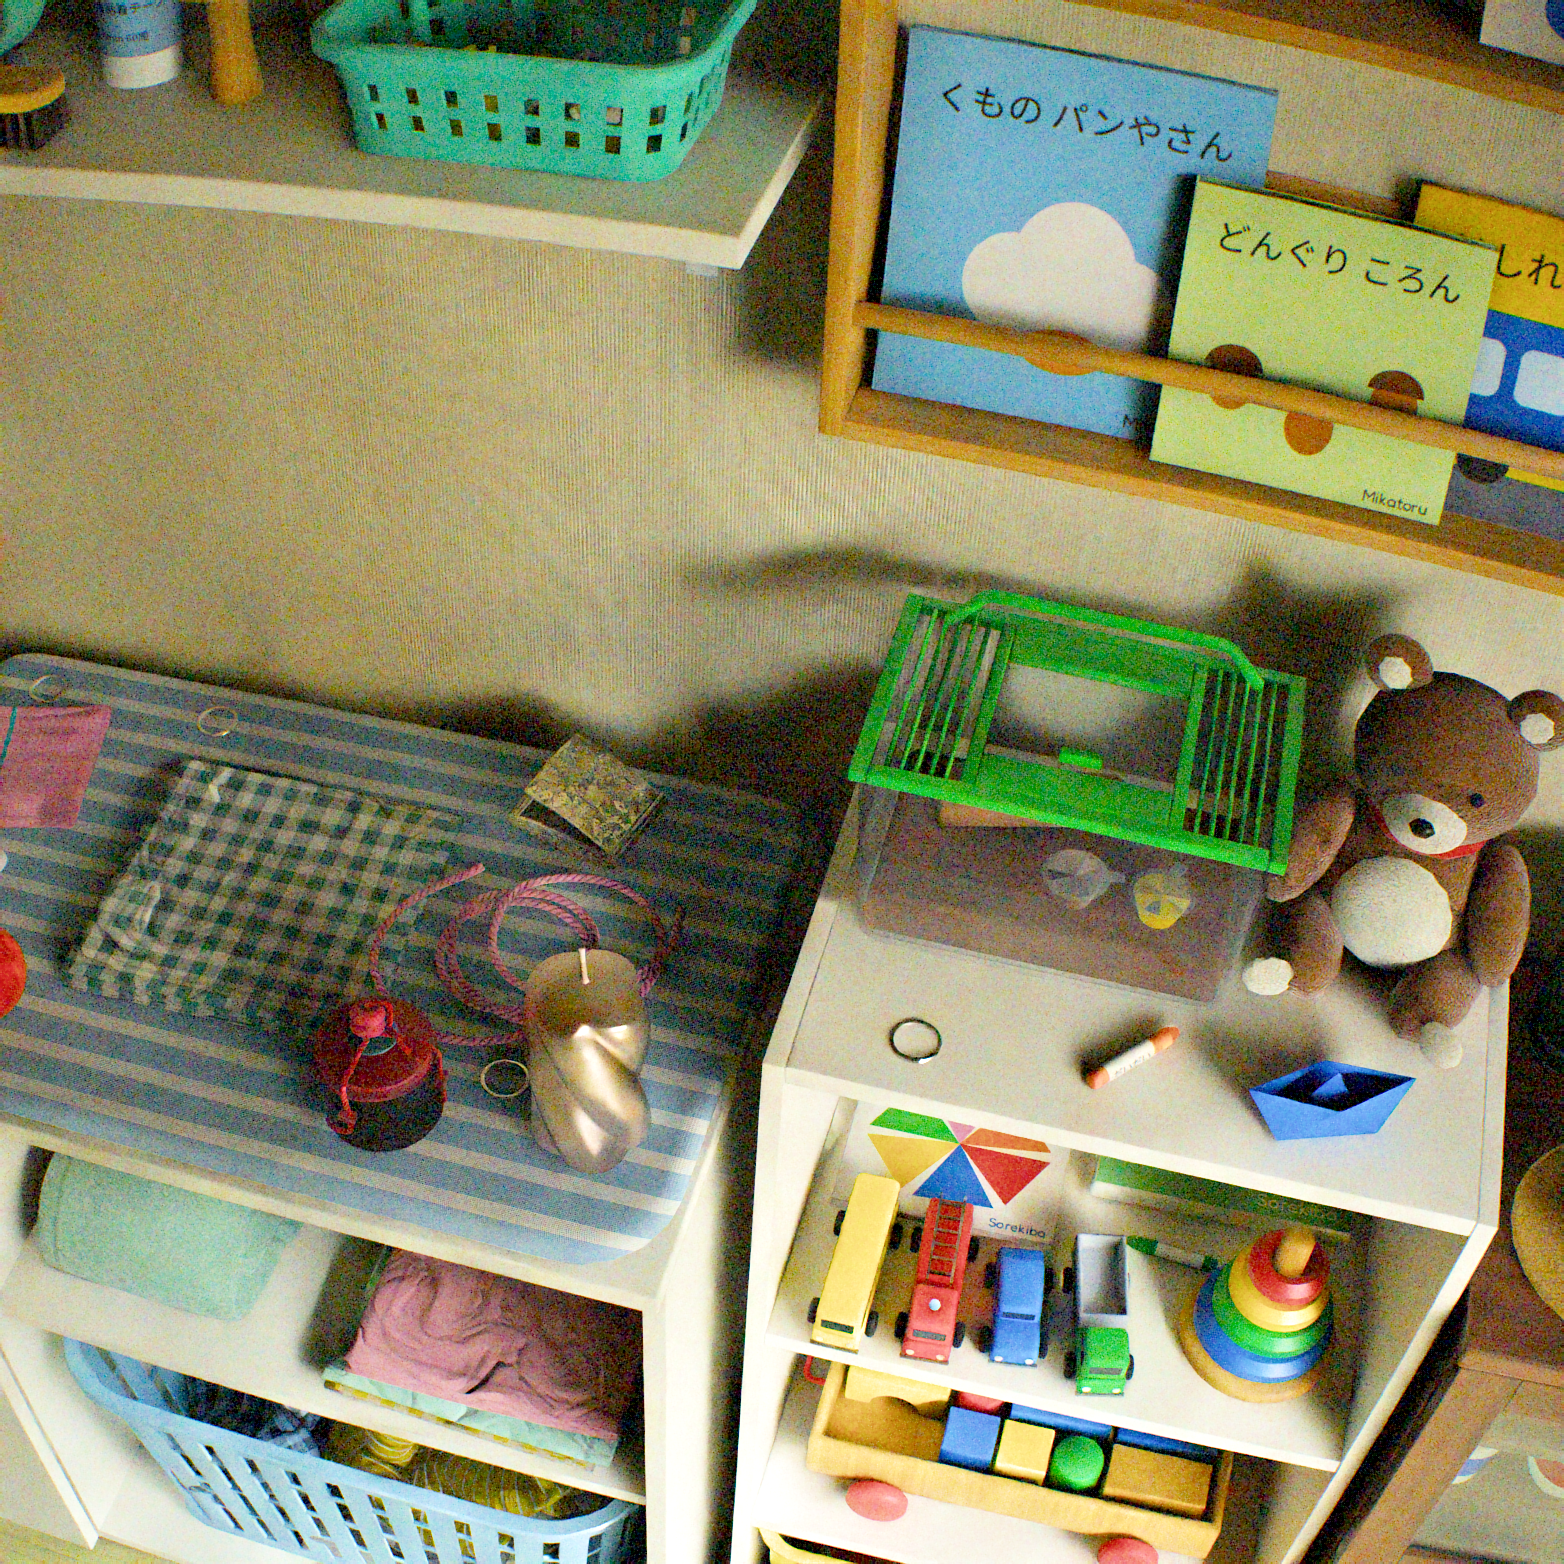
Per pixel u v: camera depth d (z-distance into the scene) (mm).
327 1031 1191
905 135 1017
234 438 1333
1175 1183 1430
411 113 934
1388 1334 1262
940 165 1022
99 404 1341
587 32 1006
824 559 1278
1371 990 1193
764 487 1249
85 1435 1770
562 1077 1139
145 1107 1233
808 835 1418
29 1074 1248
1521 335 981
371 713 1497
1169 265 1019
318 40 910
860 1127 1477
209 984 1282
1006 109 993
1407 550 1044
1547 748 1055
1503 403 1006
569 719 1446
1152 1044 1154
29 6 1017
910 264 1060
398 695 1475
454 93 1006
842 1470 1583
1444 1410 1179
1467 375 988
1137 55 965
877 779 1101
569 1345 1505
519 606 1379
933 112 1005
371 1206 1204
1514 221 946
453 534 1347
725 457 1240
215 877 1343
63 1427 1720
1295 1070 1155
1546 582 1028
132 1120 1228
